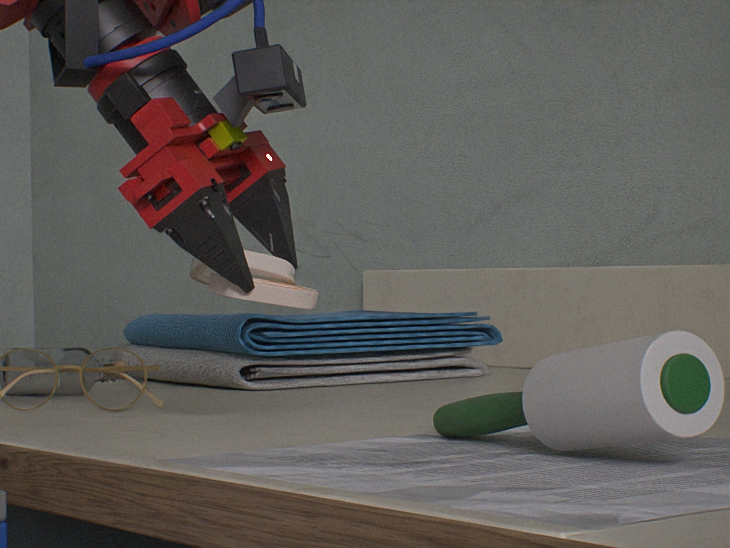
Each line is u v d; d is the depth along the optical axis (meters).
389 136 1.807
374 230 1.831
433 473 0.795
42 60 2.465
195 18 1.029
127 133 1.004
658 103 1.495
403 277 1.760
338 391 1.350
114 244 2.300
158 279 2.206
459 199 1.716
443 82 1.733
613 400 0.792
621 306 1.508
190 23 1.029
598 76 1.554
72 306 2.402
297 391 1.357
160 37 1.013
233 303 2.061
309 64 1.924
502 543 0.630
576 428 0.826
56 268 2.440
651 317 1.479
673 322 1.459
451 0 1.721
